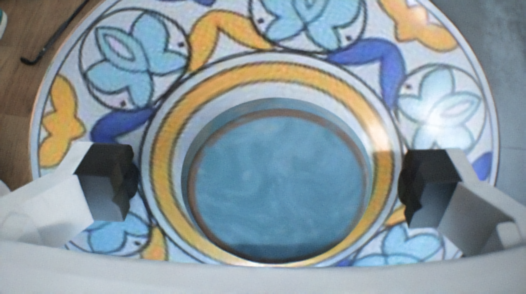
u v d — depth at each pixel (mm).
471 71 119
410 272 55
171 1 123
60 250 64
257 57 113
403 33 117
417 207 92
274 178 85
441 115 114
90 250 125
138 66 120
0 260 59
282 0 118
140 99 119
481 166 117
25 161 552
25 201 85
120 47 123
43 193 88
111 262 61
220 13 119
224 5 120
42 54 615
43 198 88
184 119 112
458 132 115
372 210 109
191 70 117
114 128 120
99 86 123
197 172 86
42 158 130
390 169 109
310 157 84
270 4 118
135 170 114
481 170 117
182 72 117
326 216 84
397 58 115
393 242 113
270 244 85
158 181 113
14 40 640
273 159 85
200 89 113
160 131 114
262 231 85
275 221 84
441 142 113
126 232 120
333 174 84
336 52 114
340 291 53
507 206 73
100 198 99
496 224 74
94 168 98
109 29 126
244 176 85
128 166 108
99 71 124
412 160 97
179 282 57
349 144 84
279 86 110
